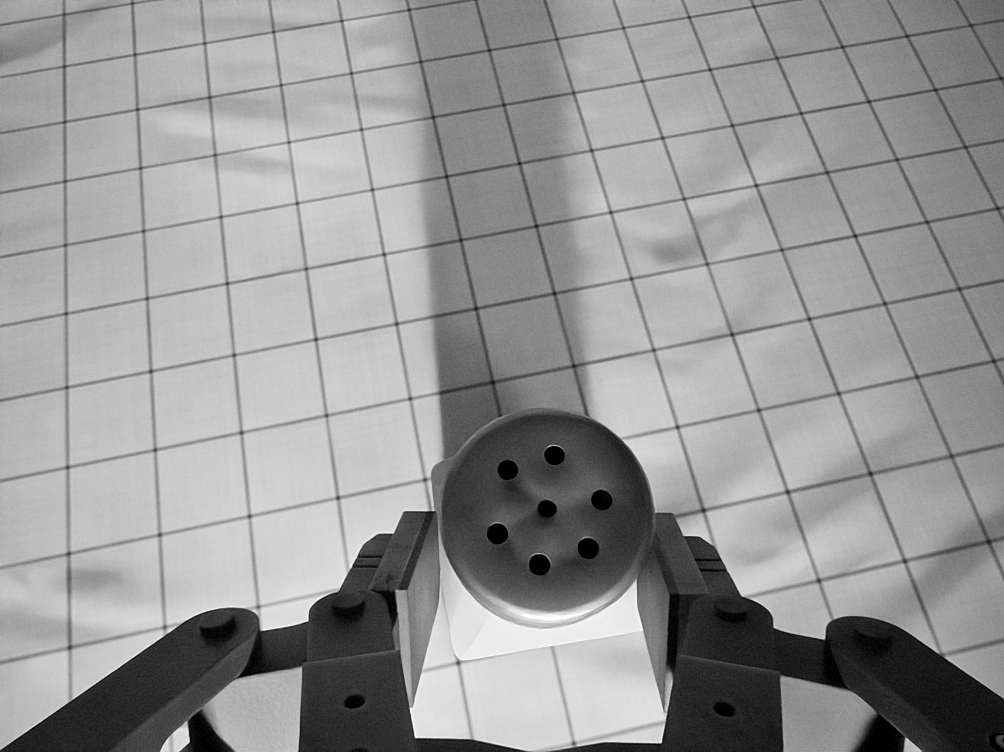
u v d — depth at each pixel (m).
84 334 0.248
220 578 0.220
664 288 0.254
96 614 0.217
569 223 0.263
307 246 0.260
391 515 0.227
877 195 0.267
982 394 0.240
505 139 0.276
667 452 0.234
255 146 0.275
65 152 0.274
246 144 0.275
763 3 0.299
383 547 0.144
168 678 0.095
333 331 0.248
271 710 0.106
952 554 0.222
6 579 0.220
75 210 0.265
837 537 0.224
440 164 0.272
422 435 0.236
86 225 0.263
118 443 0.235
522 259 0.258
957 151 0.274
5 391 0.241
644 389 0.241
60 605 0.218
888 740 0.100
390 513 0.227
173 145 0.275
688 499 0.228
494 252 0.259
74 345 0.247
